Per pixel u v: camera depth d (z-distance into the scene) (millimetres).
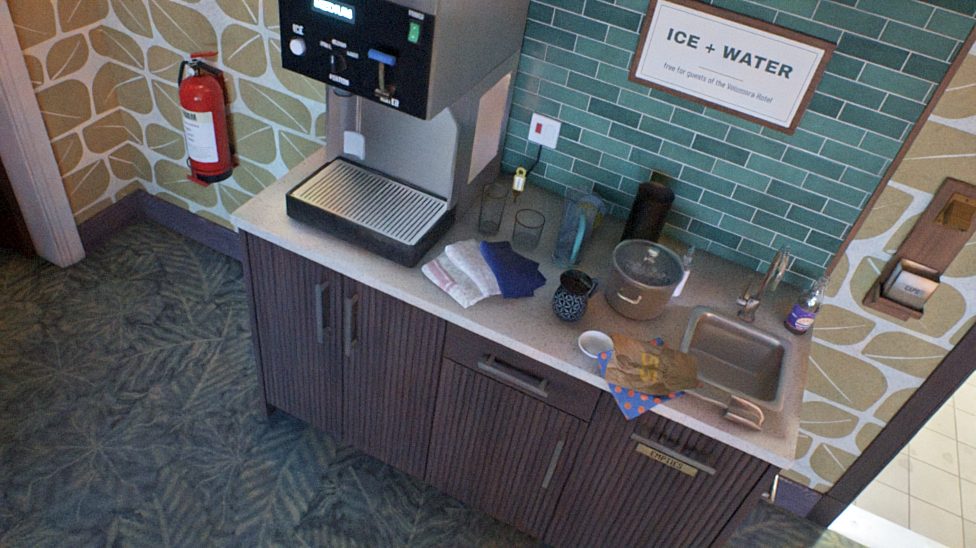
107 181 2890
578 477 1895
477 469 2080
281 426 2446
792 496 2439
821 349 2064
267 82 2386
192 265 2966
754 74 1672
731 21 1625
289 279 1931
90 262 2892
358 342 1964
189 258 2994
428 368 1896
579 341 1646
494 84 1786
